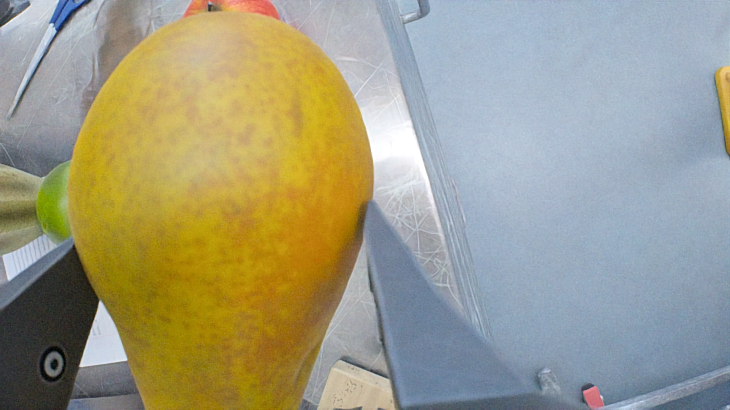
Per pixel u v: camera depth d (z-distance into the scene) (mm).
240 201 81
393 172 326
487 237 1163
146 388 97
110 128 81
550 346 1139
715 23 1016
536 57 1122
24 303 85
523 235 1145
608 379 1109
